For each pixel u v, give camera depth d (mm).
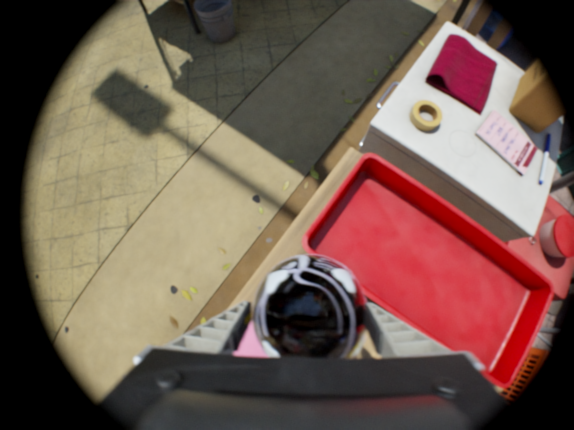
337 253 383
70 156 1194
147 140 1212
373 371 68
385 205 402
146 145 1205
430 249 385
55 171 1173
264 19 1421
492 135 448
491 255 374
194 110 1254
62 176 1166
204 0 1224
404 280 373
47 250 1068
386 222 395
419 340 111
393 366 69
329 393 60
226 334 111
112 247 1078
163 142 1208
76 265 1054
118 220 1109
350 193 406
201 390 59
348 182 363
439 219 392
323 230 391
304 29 1398
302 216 400
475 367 65
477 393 55
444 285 371
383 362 71
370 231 391
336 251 383
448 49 485
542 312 316
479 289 369
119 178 1161
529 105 427
